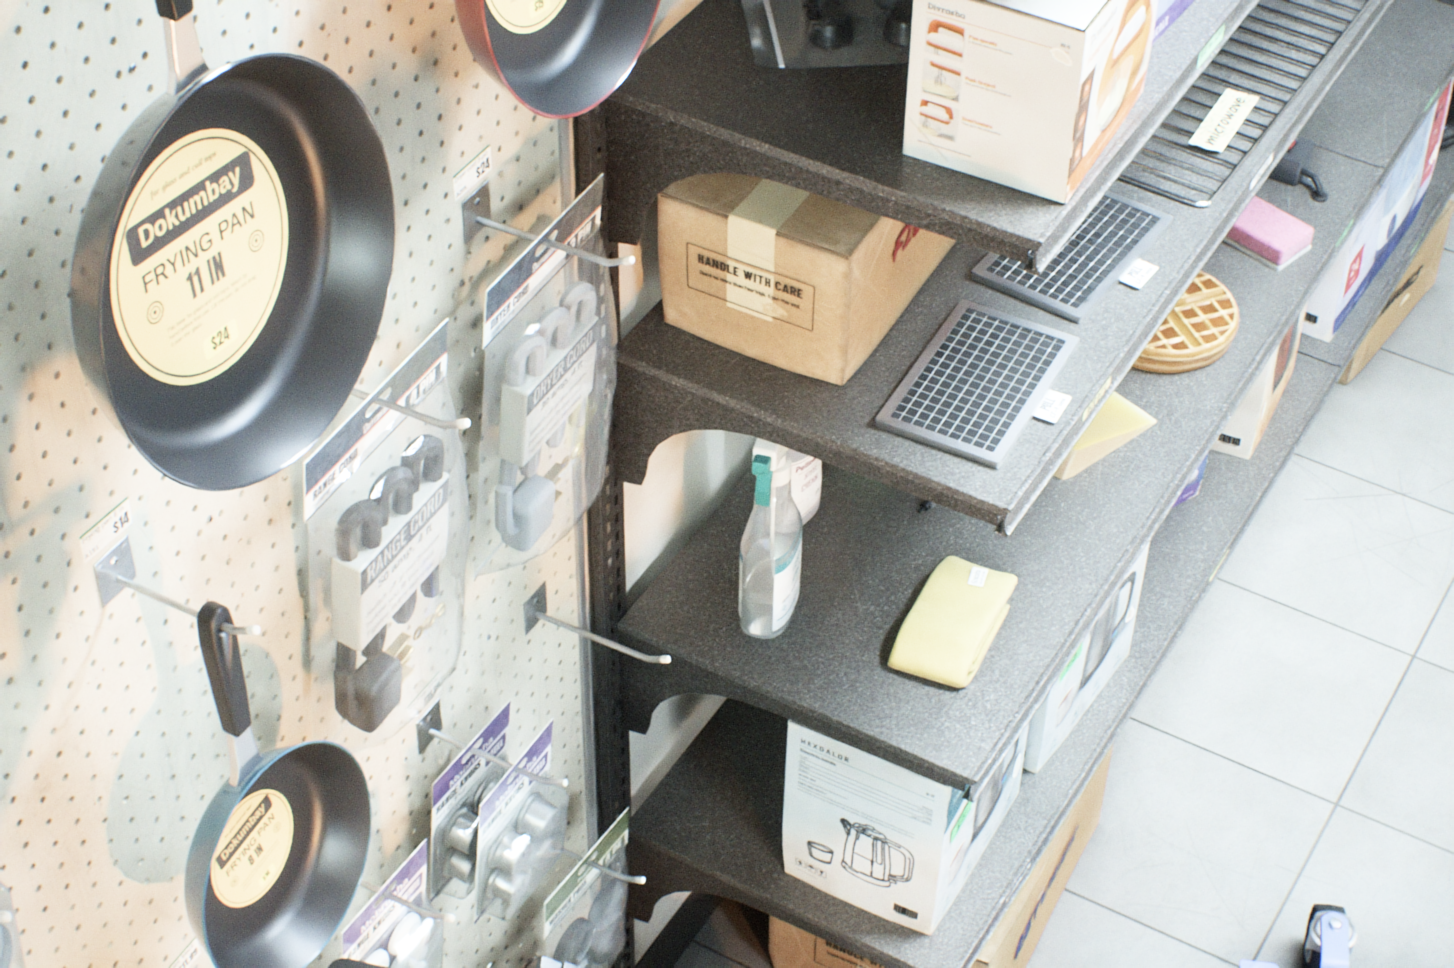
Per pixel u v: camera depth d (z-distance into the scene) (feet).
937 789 8.480
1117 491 9.143
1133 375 9.625
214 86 5.101
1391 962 10.723
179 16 4.741
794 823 8.993
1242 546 12.618
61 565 5.628
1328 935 10.245
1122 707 9.859
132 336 5.072
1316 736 11.683
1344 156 10.725
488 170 6.698
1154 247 8.226
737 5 7.461
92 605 5.793
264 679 6.620
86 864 6.183
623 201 7.387
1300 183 10.571
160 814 6.392
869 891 9.024
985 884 9.206
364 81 6.015
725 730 9.737
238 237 5.286
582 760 8.764
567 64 6.125
